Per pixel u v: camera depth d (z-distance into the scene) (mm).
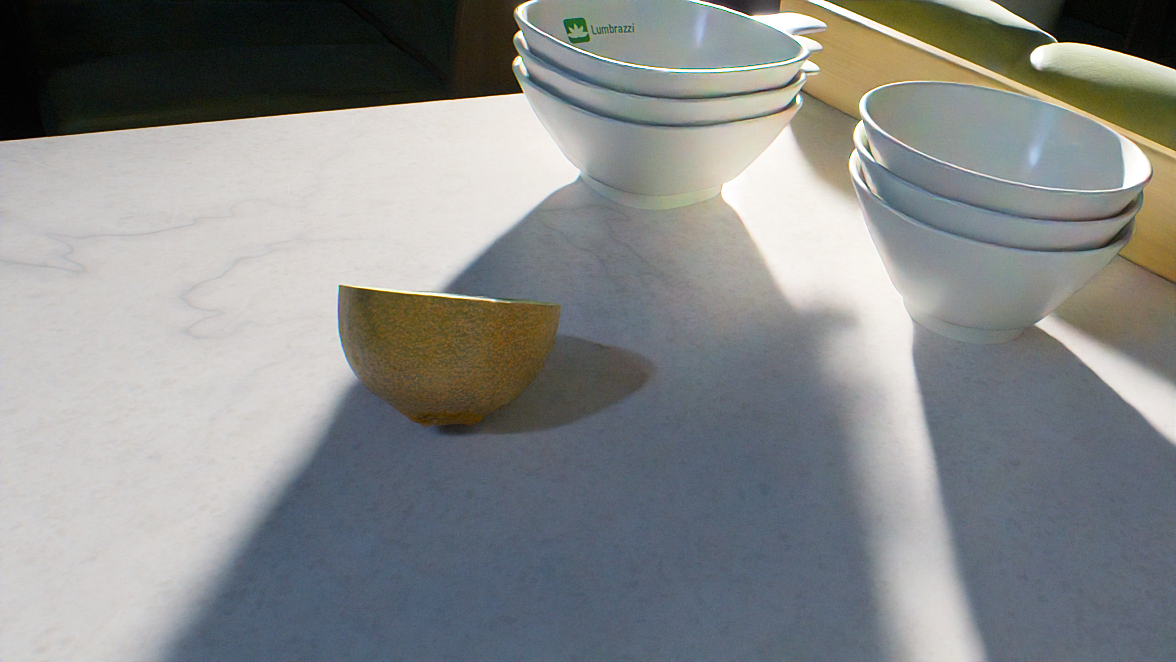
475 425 246
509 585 202
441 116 426
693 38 447
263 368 241
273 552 190
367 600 187
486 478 230
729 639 206
